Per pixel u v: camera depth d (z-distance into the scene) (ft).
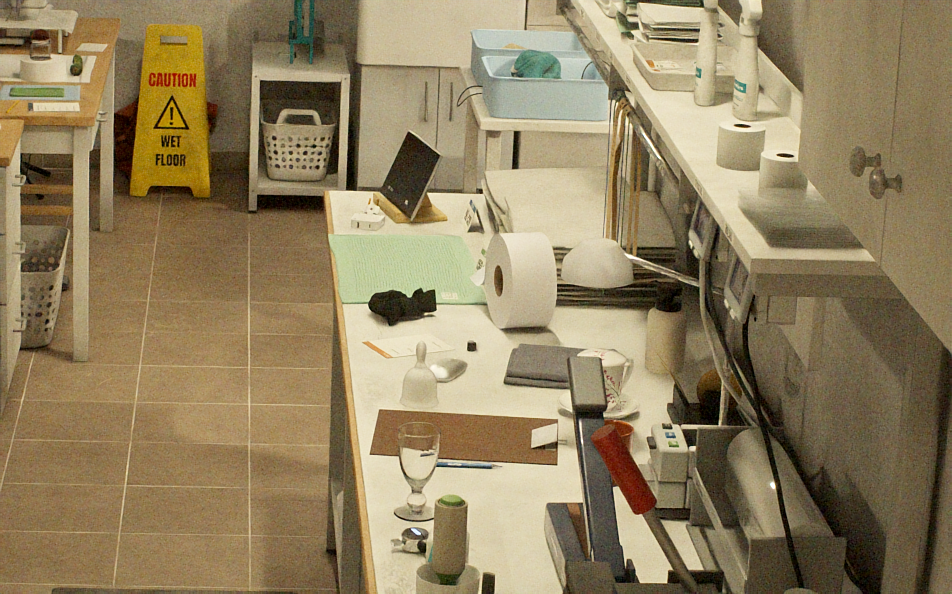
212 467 21.992
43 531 20.422
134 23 31.183
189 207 30.136
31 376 24.048
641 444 14.480
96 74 25.541
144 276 27.356
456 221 18.892
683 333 15.657
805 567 11.736
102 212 28.891
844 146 9.676
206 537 20.481
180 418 23.139
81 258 24.223
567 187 18.752
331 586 19.664
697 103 13.992
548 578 12.574
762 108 14.009
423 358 14.901
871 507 12.769
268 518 20.937
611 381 14.790
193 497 21.301
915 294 8.615
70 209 27.561
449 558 11.570
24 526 20.497
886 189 9.031
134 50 31.284
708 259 12.752
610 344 16.225
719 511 13.236
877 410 12.699
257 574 19.816
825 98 10.004
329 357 25.015
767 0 15.544
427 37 29.476
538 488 13.748
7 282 22.576
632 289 16.977
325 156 30.134
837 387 13.566
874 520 12.701
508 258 16.159
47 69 25.050
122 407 23.346
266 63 30.005
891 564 11.600
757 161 12.617
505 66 24.484
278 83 31.559
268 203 30.466
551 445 14.362
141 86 30.454
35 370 24.220
